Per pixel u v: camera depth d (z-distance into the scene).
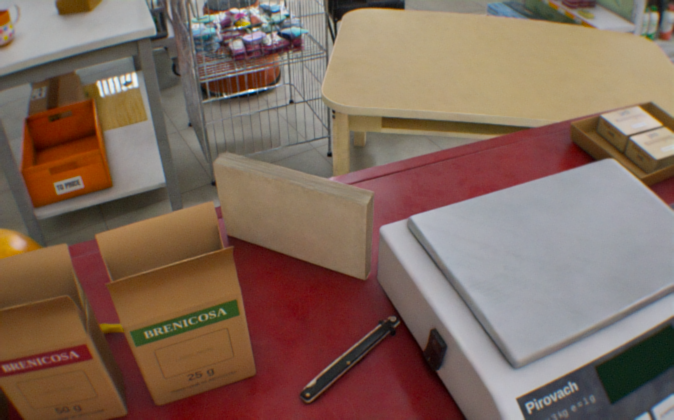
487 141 0.843
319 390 0.524
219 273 0.457
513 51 1.880
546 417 0.425
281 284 0.639
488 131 1.667
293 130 2.609
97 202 1.998
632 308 0.472
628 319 0.477
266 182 0.612
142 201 2.251
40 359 0.434
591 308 0.472
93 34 1.640
